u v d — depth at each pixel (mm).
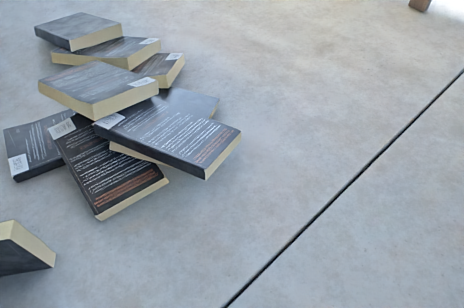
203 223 551
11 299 495
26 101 738
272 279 495
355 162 606
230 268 507
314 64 764
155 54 766
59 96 601
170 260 518
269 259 513
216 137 560
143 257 523
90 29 775
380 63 756
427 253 506
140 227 552
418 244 515
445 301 467
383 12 868
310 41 813
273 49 802
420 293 474
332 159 612
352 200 563
